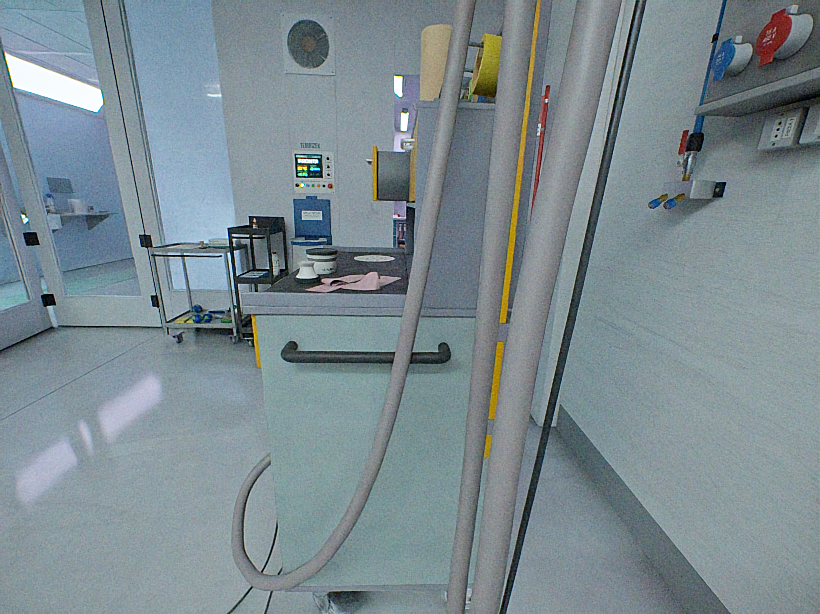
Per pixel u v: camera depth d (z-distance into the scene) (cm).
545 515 139.2
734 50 77.5
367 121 285.1
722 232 96.9
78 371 243.9
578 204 161.3
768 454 84.2
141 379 235.3
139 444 173.4
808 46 67.2
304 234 306.0
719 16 91.7
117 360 261.8
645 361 126.1
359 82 277.0
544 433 35.4
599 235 155.9
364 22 265.7
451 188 66.3
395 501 87.1
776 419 82.5
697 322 104.6
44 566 115.4
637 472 129.4
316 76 274.9
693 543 104.9
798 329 78.3
